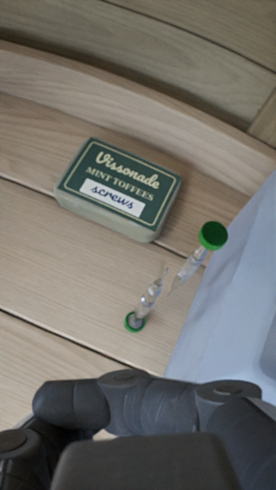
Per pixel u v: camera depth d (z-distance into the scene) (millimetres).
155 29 308
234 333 238
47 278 370
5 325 354
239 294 254
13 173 374
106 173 367
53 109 394
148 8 284
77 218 385
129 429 117
